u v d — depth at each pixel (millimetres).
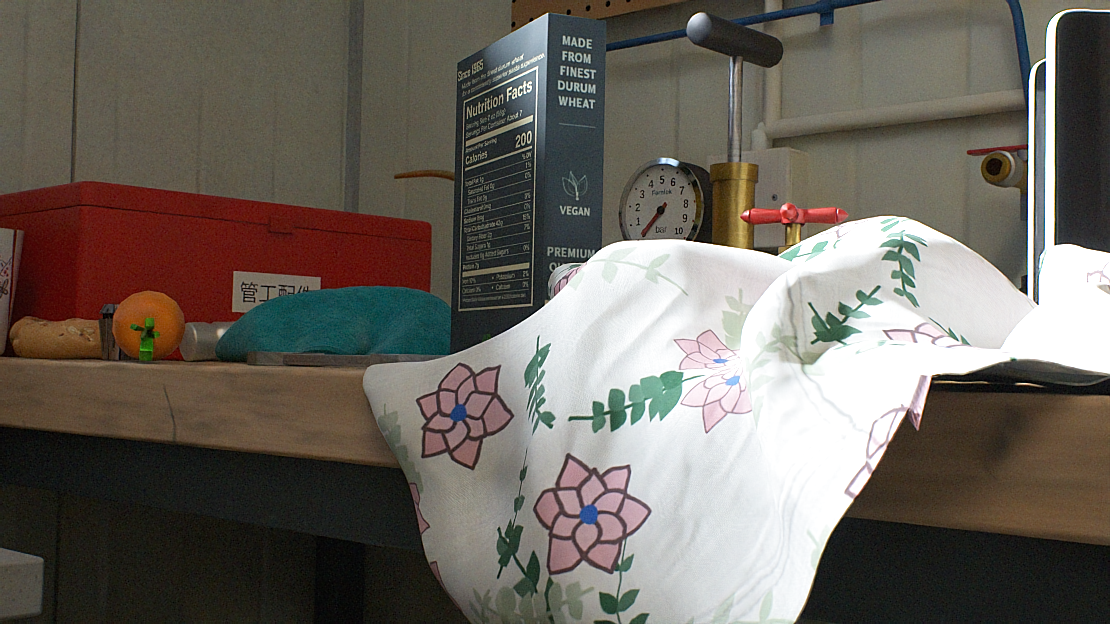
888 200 1084
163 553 1363
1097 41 584
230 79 1431
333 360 714
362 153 1545
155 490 730
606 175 1290
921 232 500
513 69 731
